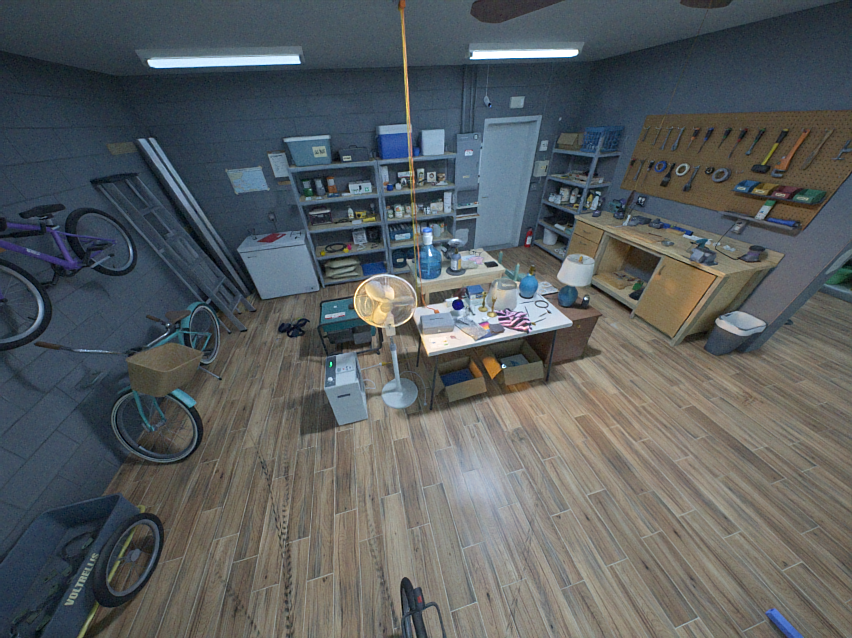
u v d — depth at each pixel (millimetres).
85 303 2048
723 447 1968
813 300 3324
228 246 3942
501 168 4387
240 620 1394
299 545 1635
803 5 1897
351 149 3292
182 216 3385
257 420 2354
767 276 2434
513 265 4503
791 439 1988
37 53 1901
